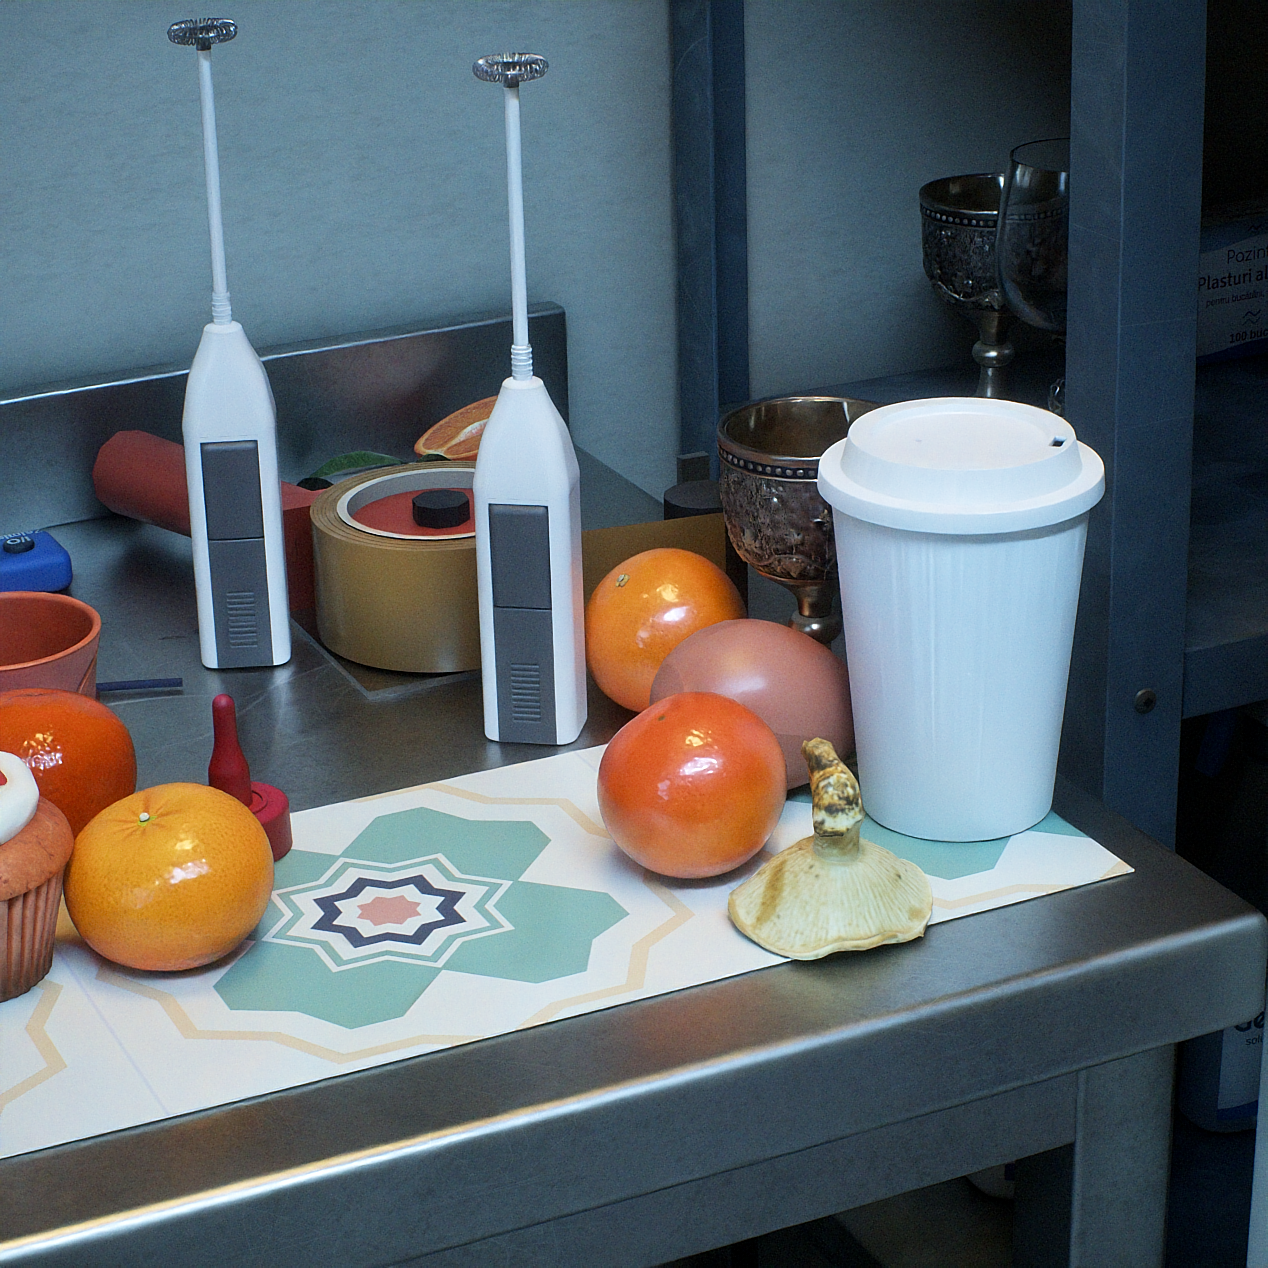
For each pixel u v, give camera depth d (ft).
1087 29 3.657
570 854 3.450
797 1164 3.279
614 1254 3.214
